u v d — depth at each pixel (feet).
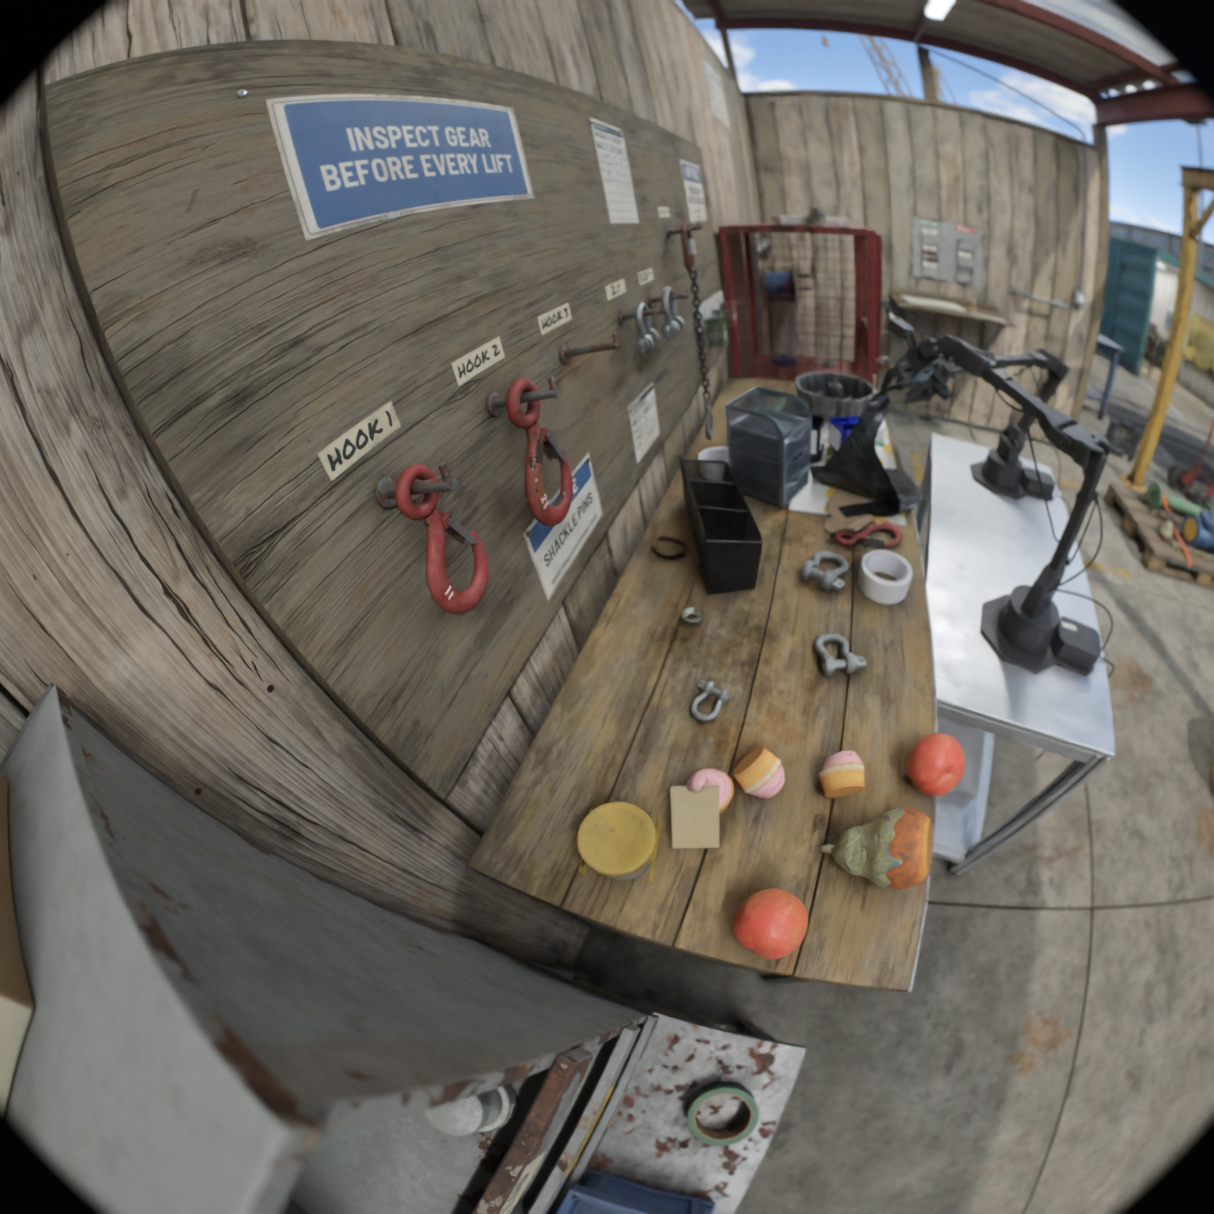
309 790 1.215
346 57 0.537
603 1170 1.178
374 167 0.833
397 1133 0.502
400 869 1.614
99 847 0.237
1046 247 5.387
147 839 0.382
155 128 0.276
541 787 2.164
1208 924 1.468
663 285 2.963
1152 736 3.489
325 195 0.753
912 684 2.144
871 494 3.162
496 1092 0.558
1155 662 4.132
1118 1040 1.370
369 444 1.158
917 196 6.243
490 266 1.404
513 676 2.044
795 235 8.217
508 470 1.782
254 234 0.643
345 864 1.348
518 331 1.648
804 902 1.566
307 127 0.596
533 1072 0.494
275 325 0.794
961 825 3.507
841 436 3.575
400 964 0.717
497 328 1.534
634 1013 1.489
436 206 1.089
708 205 3.803
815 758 2.005
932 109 4.440
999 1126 1.445
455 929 1.979
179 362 0.611
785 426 3.109
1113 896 2.548
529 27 1.095
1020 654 2.356
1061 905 2.817
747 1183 1.016
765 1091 1.390
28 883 0.189
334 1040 0.267
